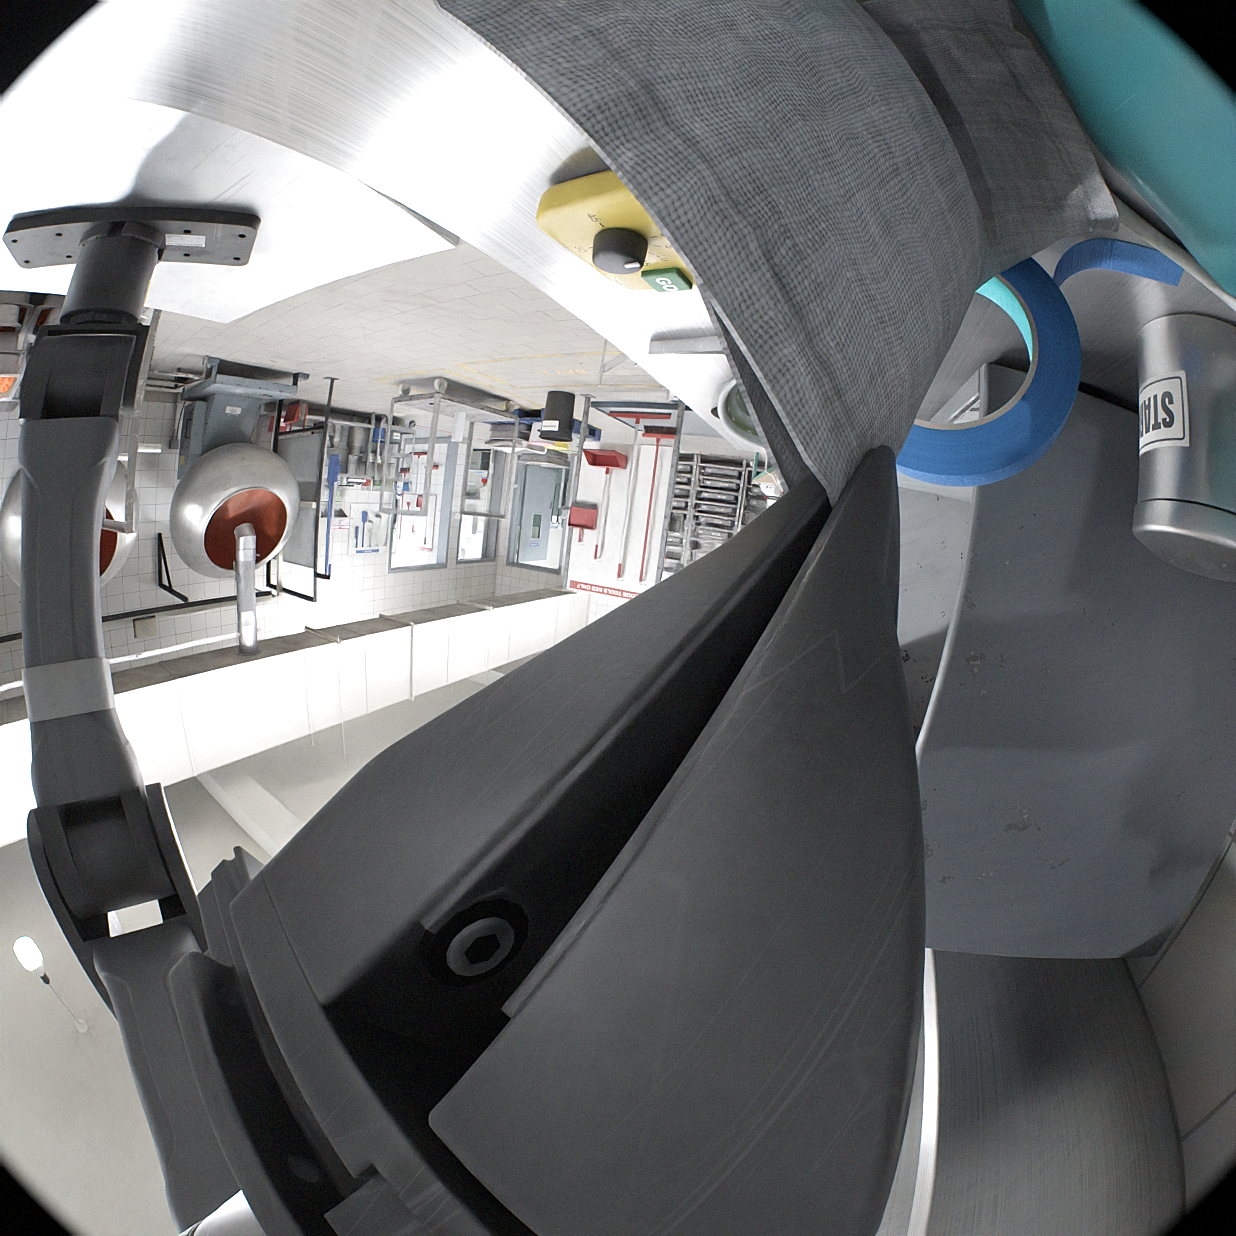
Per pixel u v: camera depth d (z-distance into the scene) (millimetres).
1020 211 75
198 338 2101
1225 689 147
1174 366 85
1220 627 147
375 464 5639
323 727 4055
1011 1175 97
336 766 4261
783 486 64
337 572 6007
